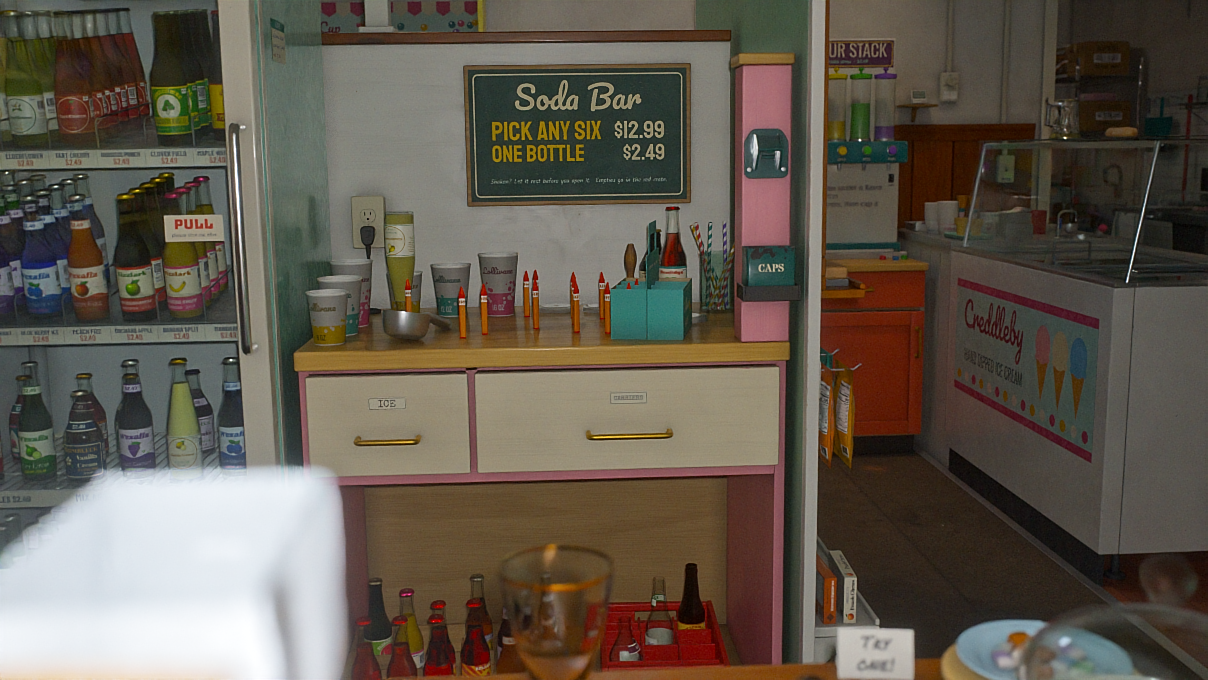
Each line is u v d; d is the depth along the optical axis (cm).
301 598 29.8
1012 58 509.5
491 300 250.5
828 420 213.5
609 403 213.2
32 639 24.4
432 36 260.6
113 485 34.5
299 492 35.0
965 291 426.6
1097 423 326.3
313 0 247.2
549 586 86.6
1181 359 319.1
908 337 465.4
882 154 477.6
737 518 262.5
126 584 35.1
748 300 203.8
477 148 264.6
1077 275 336.7
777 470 219.0
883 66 491.7
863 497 419.1
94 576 33.6
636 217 270.2
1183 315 317.2
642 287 222.4
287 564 28.3
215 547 35.1
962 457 436.2
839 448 219.9
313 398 210.2
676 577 280.0
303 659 29.3
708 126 267.8
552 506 275.6
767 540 227.2
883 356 466.1
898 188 513.5
